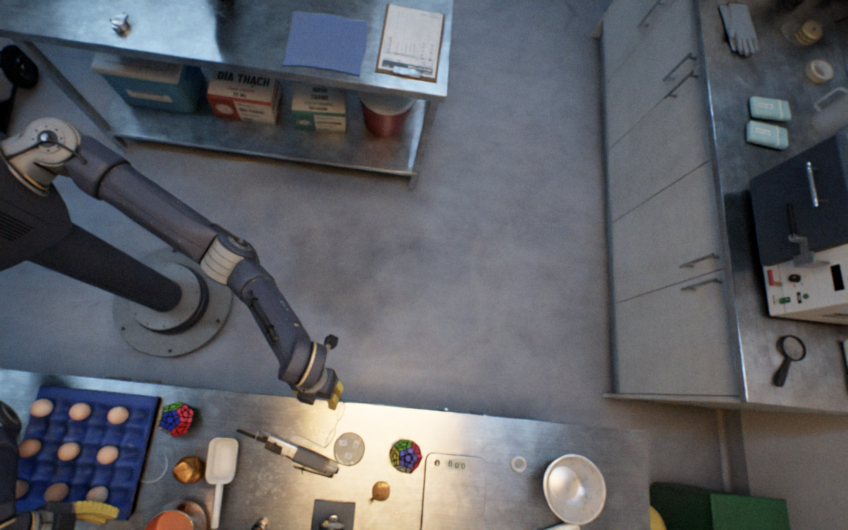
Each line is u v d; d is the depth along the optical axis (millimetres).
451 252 2372
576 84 2770
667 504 1991
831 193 1245
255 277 962
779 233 1389
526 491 1229
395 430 1238
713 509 1715
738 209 1559
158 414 1187
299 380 813
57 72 1773
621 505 1244
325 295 2237
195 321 2066
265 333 876
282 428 1209
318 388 897
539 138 2631
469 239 2404
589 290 2394
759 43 1790
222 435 1189
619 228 2270
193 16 1583
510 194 2507
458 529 1168
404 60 1620
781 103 1678
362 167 2242
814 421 1817
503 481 1230
